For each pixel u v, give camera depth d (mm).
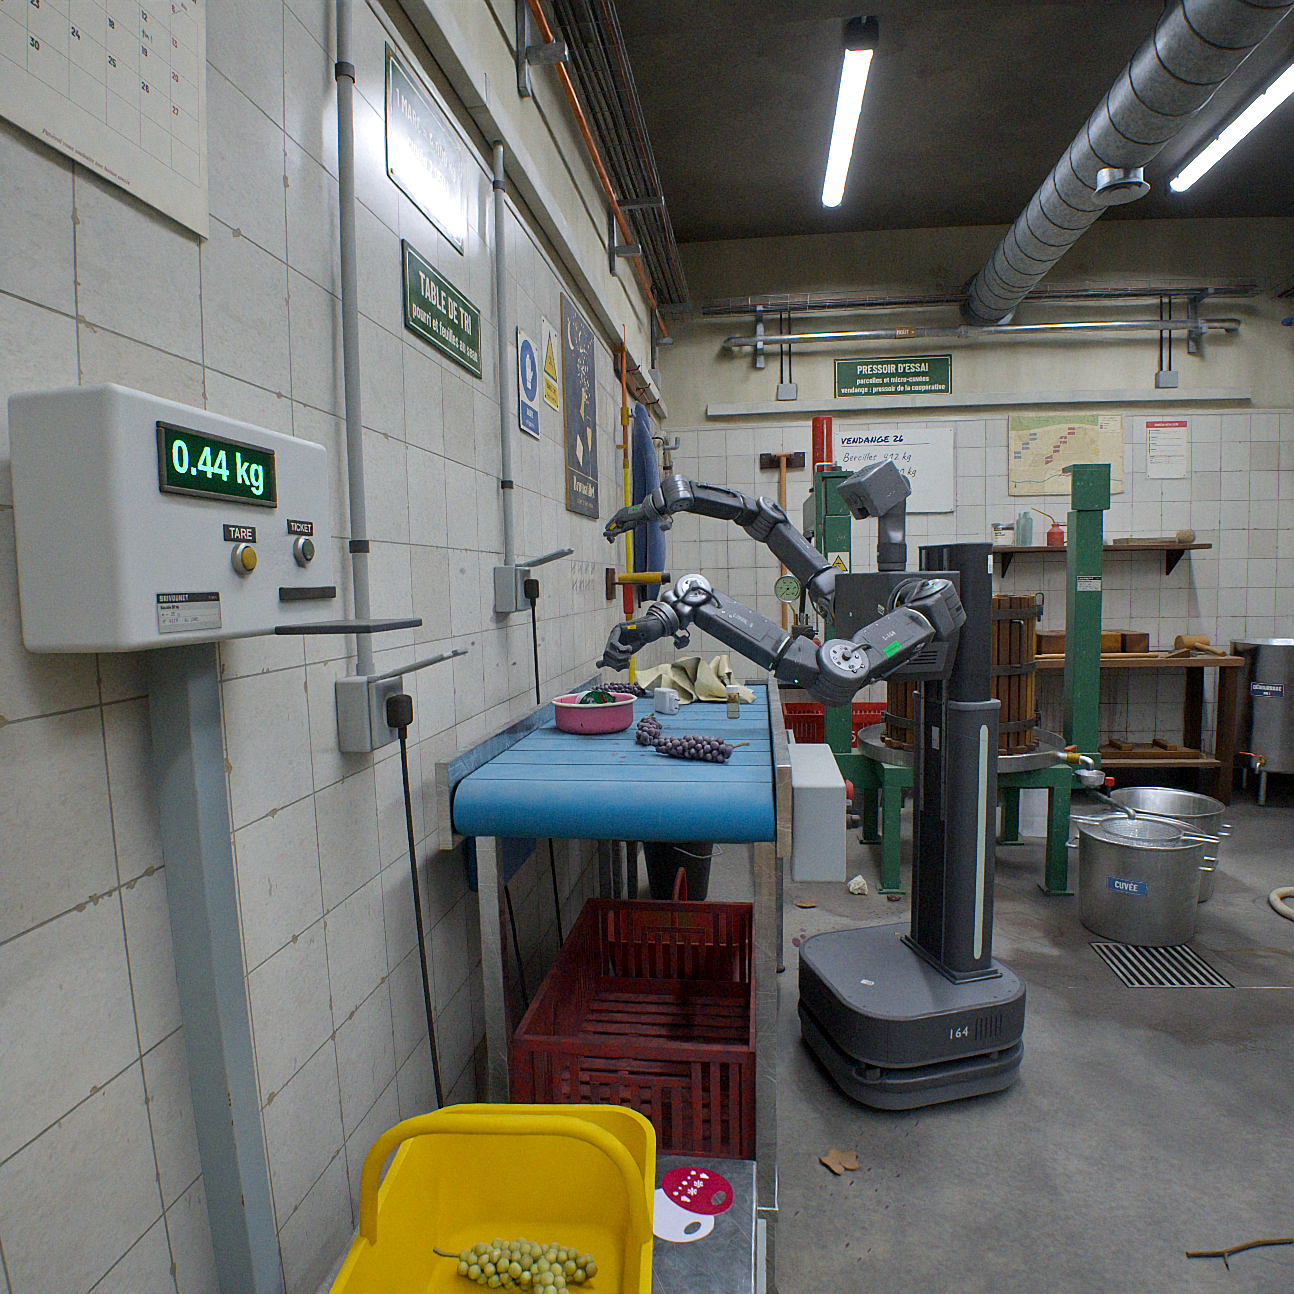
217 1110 685
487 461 1575
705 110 3046
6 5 514
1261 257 3932
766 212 3952
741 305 4134
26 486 519
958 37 2598
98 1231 597
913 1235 1361
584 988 1771
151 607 543
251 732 827
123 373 651
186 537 578
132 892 657
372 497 1100
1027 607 2896
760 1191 1213
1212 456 4056
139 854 667
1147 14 2440
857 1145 1603
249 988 811
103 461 510
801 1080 1833
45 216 567
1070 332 4098
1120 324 3957
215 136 758
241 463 641
